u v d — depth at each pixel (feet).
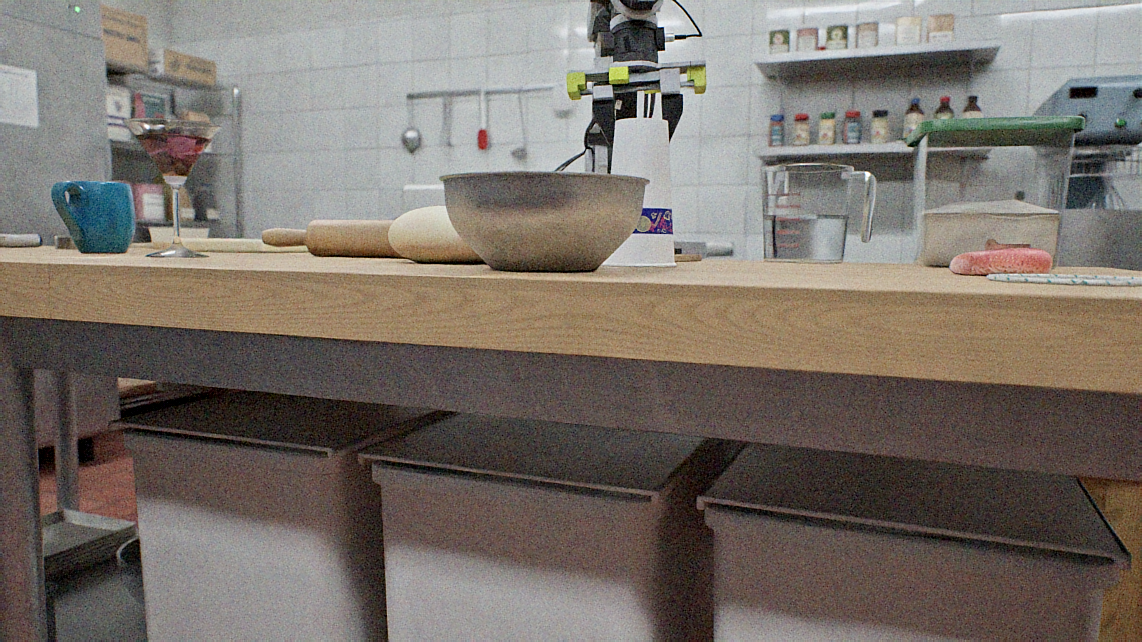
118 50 12.302
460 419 3.387
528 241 2.335
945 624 2.200
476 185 2.317
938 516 2.251
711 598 3.492
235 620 3.184
